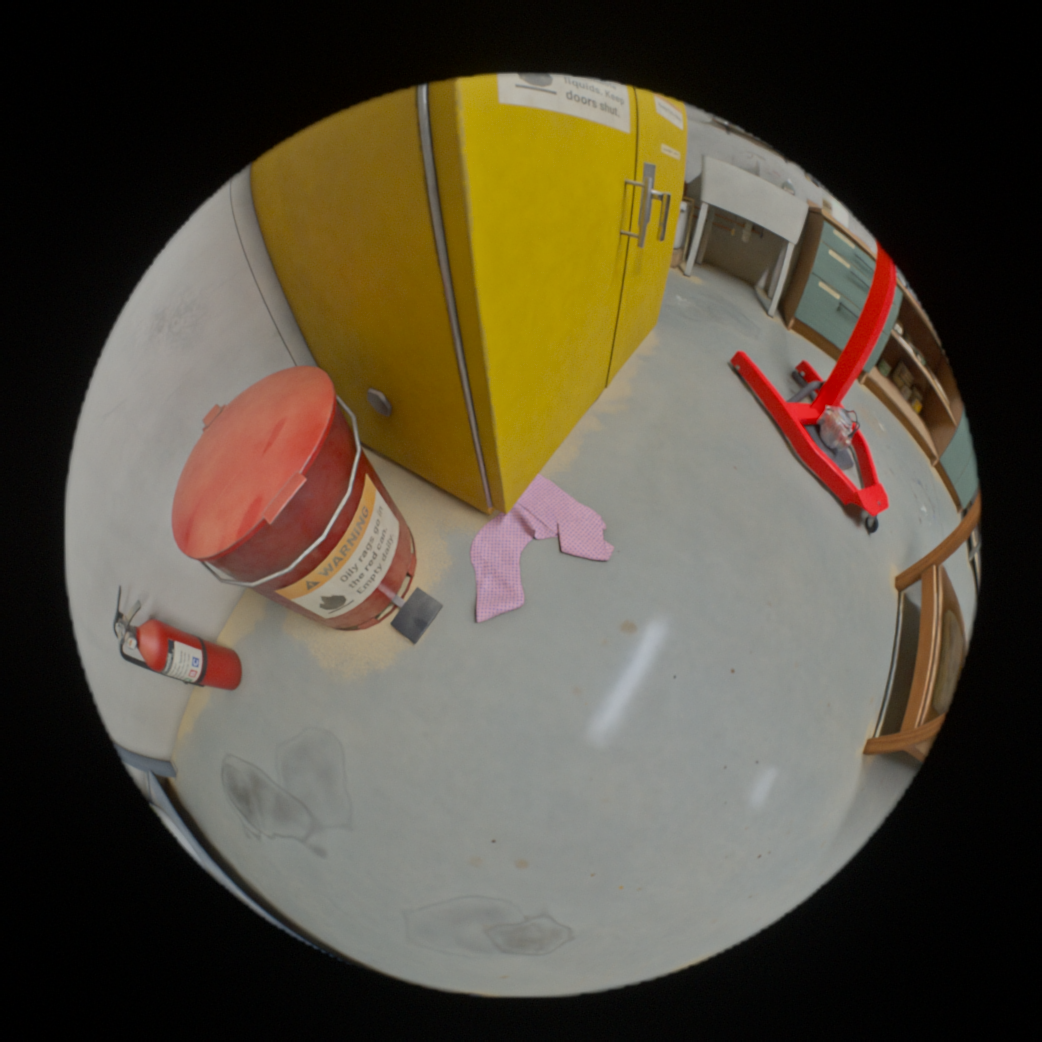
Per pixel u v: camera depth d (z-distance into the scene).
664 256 0.670
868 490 0.644
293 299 0.413
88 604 0.175
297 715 0.548
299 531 0.346
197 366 0.334
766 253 1.206
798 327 1.172
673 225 0.594
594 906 0.360
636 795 0.481
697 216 1.275
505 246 0.254
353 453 0.424
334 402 0.354
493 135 0.131
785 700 0.527
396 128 0.102
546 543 0.706
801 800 0.402
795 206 0.541
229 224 0.189
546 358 0.464
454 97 0.066
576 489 0.760
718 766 0.487
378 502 0.506
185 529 0.275
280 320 0.444
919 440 0.884
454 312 0.303
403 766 0.517
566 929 0.328
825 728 0.474
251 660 0.594
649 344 1.017
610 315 0.583
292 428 0.320
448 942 0.299
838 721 0.473
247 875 0.276
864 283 0.560
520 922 0.345
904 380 0.898
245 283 0.322
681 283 1.319
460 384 0.403
